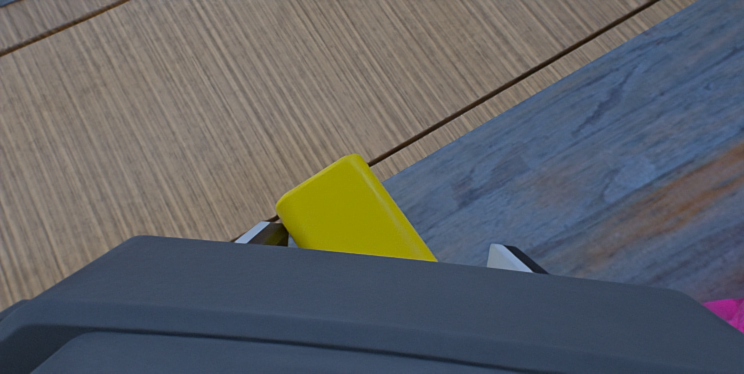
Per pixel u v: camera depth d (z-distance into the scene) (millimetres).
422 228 186
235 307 57
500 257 129
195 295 59
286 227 132
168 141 211
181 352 52
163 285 61
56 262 196
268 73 218
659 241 179
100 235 199
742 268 174
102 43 229
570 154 192
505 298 66
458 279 70
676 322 65
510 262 120
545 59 210
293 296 61
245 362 51
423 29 220
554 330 59
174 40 228
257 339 55
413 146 202
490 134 197
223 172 204
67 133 215
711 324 65
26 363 57
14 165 212
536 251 181
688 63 201
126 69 224
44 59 228
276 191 199
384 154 202
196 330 55
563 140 194
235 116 212
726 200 182
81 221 201
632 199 184
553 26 215
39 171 210
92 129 215
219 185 202
